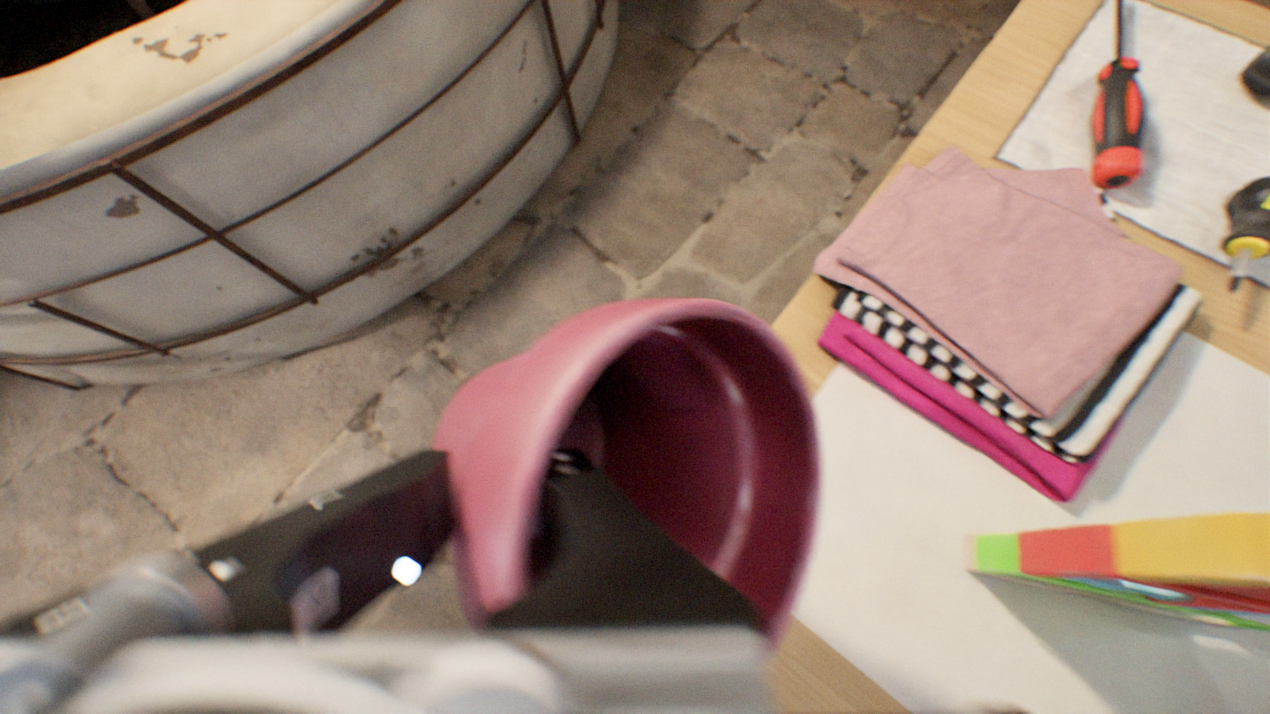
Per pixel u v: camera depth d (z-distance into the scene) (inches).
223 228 34.39
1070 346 12.85
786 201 49.75
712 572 3.51
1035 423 12.67
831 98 53.58
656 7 60.05
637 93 55.72
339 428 45.19
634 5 60.44
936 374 13.71
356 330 48.39
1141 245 14.20
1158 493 12.80
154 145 27.63
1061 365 12.64
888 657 12.04
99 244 31.75
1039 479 12.90
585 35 49.59
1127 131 15.15
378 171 37.69
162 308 38.21
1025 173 15.93
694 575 3.48
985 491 13.11
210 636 2.79
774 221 49.09
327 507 4.53
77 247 31.44
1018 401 12.76
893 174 16.54
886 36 55.85
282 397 46.58
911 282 13.84
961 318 13.40
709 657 2.84
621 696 2.64
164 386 47.81
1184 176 15.70
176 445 45.74
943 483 13.25
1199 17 17.79
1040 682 11.66
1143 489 12.85
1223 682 11.41
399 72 33.93
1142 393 13.64
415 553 5.18
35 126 26.86
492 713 2.00
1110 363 12.98
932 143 16.83
